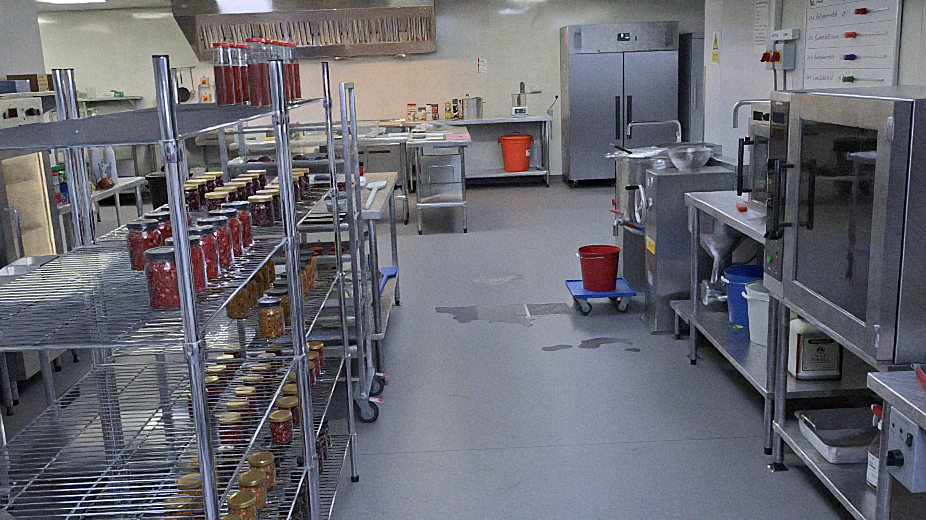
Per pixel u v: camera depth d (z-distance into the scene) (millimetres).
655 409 3983
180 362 2299
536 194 10646
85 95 11391
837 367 3503
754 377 3582
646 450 3570
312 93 11439
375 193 4732
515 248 7582
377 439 3784
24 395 4498
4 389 4195
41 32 11207
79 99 11139
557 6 11255
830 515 3012
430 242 7995
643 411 3966
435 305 5874
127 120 1997
